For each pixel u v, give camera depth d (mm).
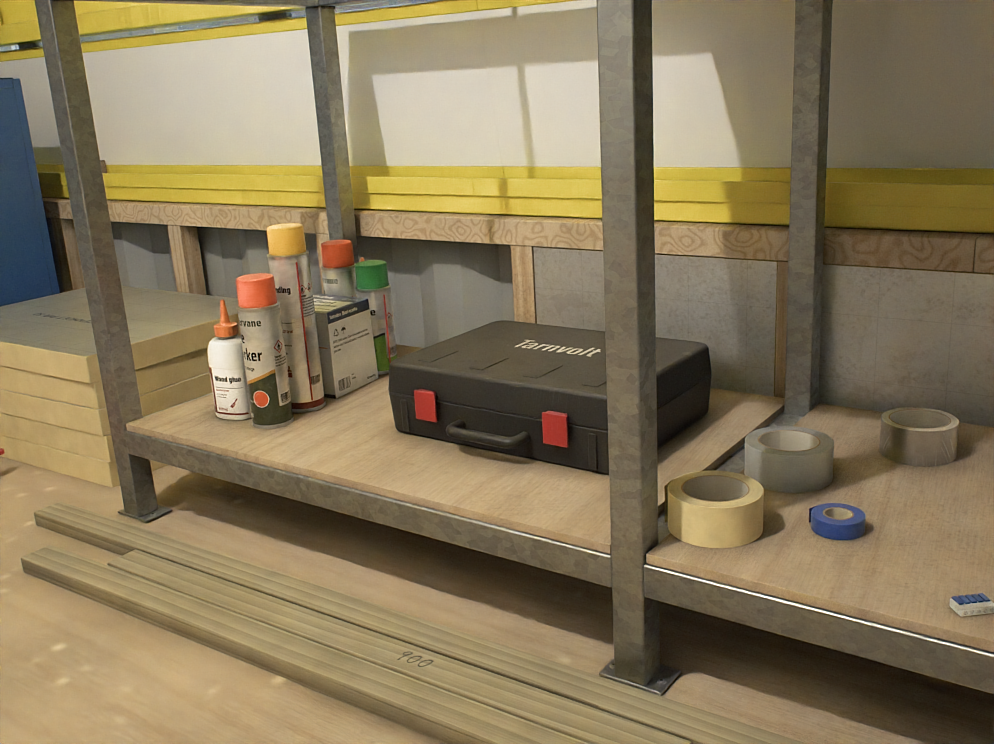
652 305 1022
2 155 2412
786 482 1204
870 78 1476
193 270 2391
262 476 1427
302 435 1505
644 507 1064
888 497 1179
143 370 1831
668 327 1663
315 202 2129
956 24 1382
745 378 1607
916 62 1431
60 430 1847
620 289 1003
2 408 1937
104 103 2553
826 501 1178
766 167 1628
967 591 964
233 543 1553
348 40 2008
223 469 1478
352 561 1472
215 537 1578
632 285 994
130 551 1514
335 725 1095
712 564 1045
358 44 1998
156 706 1148
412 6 1884
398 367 1454
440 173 2022
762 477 1221
